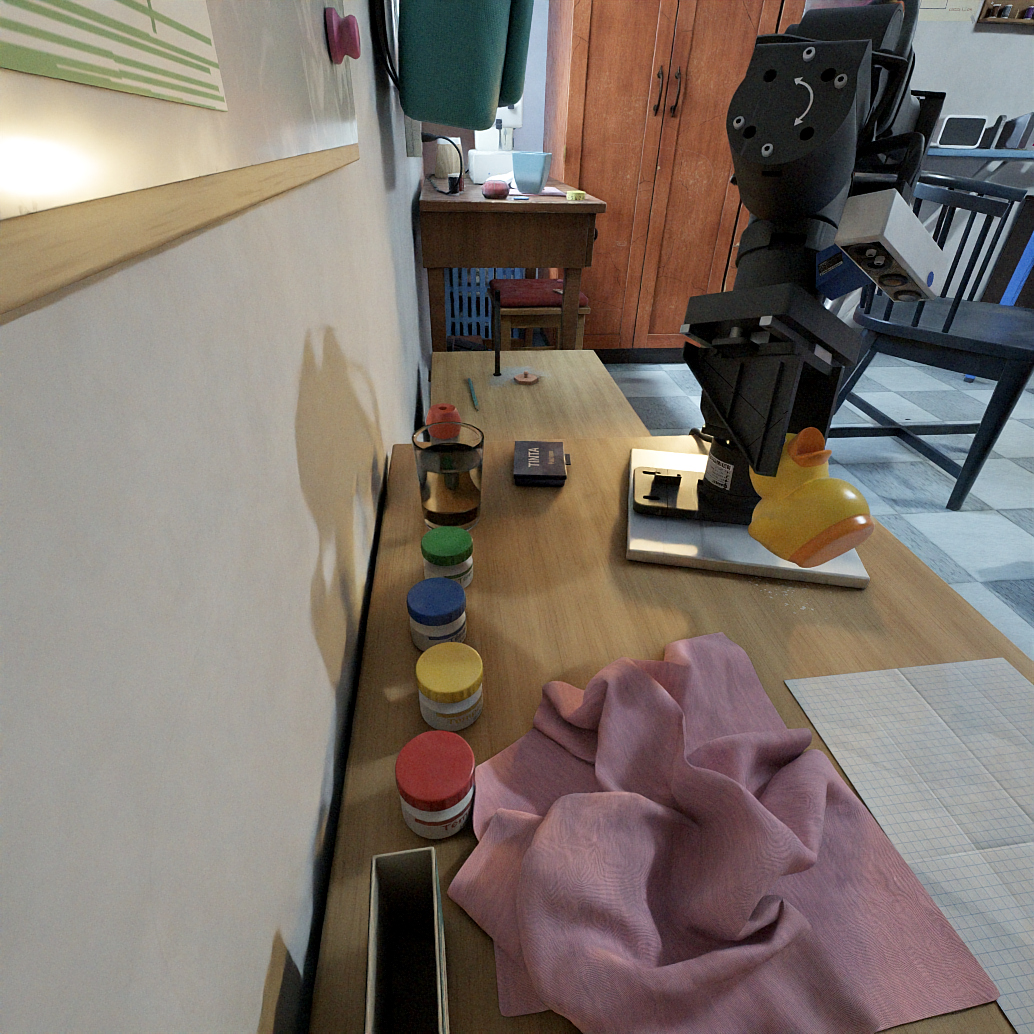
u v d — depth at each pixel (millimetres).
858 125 319
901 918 274
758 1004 241
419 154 1317
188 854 158
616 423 1117
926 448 1778
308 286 324
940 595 471
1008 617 1309
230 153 175
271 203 261
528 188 1484
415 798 279
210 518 182
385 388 682
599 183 2223
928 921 273
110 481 130
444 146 1875
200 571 173
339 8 388
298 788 263
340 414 400
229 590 194
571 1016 222
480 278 2499
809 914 274
